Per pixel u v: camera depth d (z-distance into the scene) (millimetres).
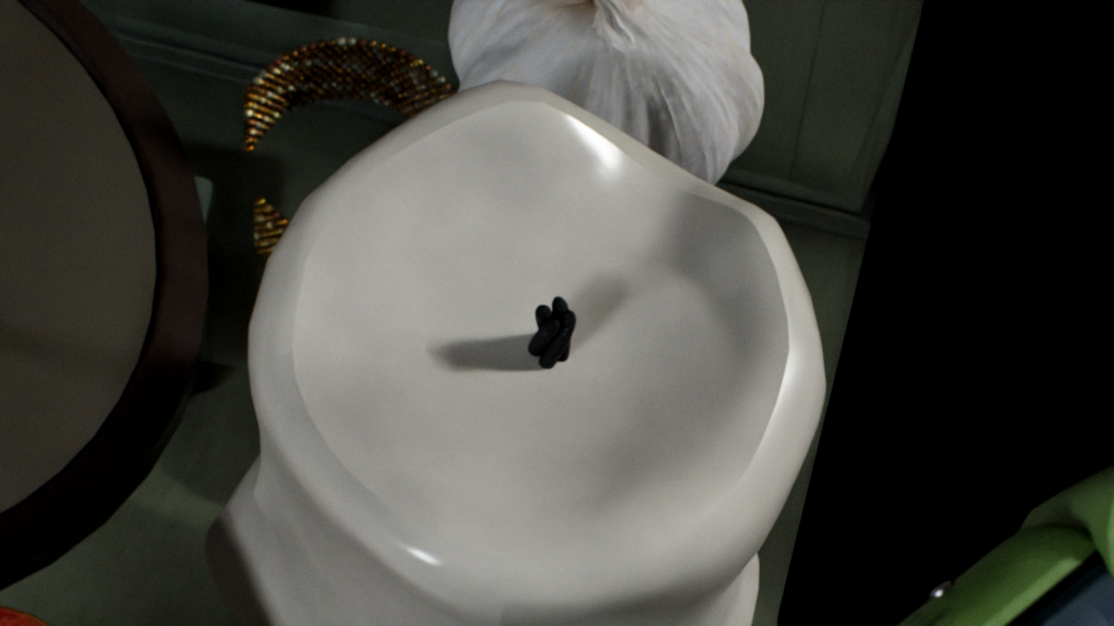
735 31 329
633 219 271
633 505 245
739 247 264
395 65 548
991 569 145
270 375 255
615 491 247
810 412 263
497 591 241
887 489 328
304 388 253
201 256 324
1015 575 143
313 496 249
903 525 325
